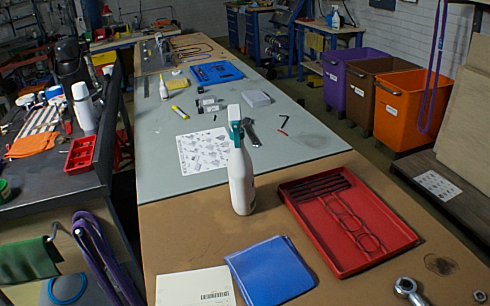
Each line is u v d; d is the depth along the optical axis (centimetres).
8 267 76.1
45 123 121.0
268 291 53.2
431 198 196.8
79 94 99.3
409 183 212.8
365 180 80.5
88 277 136.5
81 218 85.1
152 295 54.8
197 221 71.9
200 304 53.0
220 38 657.4
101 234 89.6
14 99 471.1
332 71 285.5
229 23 568.7
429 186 194.1
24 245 76.2
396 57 274.5
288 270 56.9
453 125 201.1
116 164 231.7
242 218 72.0
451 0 164.8
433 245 59.4
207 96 136.8
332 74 287.1
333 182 80.2
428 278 52.8
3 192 75.9
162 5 582.2
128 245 101.2
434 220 65.5
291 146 97.6
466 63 194.1
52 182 85.3
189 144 102.9
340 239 63.6
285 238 65.5
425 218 66.4
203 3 607.8
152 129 114.7
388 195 74.6
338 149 94.4
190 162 93.5
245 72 165.3
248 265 59.2
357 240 62.9
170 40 261.2
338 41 366.5
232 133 64.6
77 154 98.2
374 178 80.9
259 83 148.8
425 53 243.9
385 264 57.2
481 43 179.0
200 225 70.7
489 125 172.8
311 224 68.2
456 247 57.9
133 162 262.3
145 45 250.5
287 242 64.4
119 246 97.0
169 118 121.9
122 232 97.6
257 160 92.2
